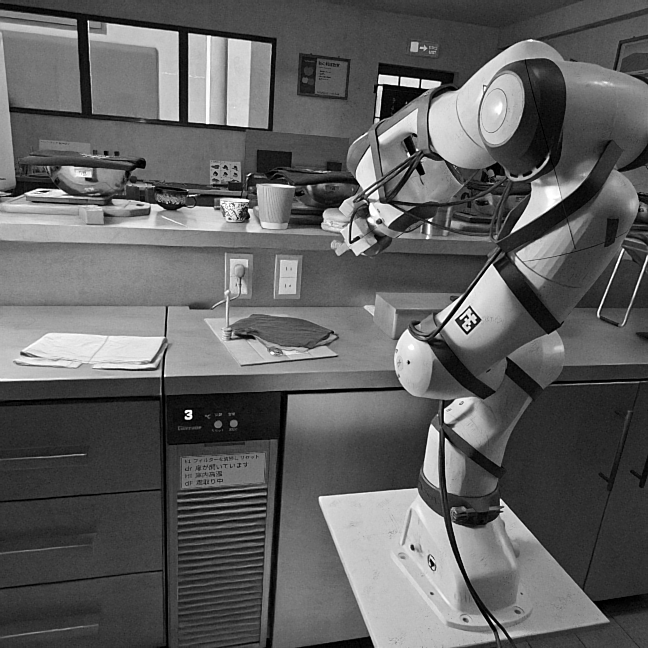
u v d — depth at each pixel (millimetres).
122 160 1473
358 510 966
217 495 1138
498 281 653
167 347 1141
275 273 1454
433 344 700
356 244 1093
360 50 5374
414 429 1179
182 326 1274
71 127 4988
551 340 768
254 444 1114
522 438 1260
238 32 5069
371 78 5482
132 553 1149
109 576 1156
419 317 1292
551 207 567
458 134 726
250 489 1158
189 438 1072
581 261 583
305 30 5200
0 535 1066
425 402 1164
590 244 569
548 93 531
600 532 1424
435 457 802
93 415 1034
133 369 1019
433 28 5473
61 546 1070
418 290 1578
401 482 1216
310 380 1082
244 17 5042
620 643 1499
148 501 1120
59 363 1012
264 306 1482
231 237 1383
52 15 4715
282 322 1318
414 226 985
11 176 4101
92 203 1484
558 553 1411
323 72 5349
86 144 4988
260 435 1107
